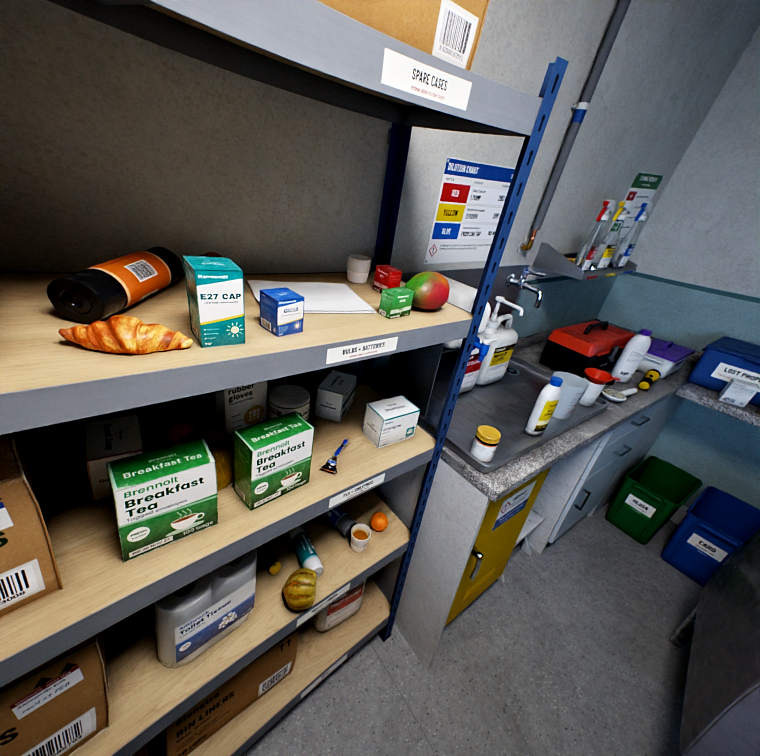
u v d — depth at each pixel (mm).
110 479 669
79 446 933
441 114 936
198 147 803
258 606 1087
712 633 1372
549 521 1991
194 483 729
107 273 623
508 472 1171
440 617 1410
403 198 1155
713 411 2237
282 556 1213
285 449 828
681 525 2106
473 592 1620
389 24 566
